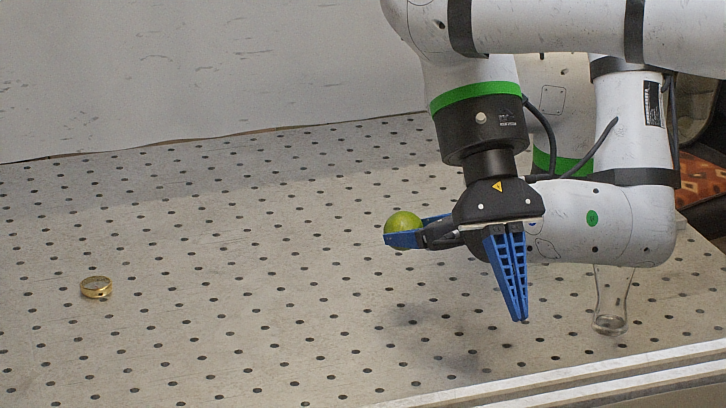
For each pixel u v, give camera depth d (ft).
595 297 7.087
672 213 6.275
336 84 8.957
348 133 8.902
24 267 7.302
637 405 2.412
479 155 5.324
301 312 6.925
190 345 6.643
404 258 7.433
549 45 4.937
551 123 7.582
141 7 8.385
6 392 6.277
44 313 6.891
